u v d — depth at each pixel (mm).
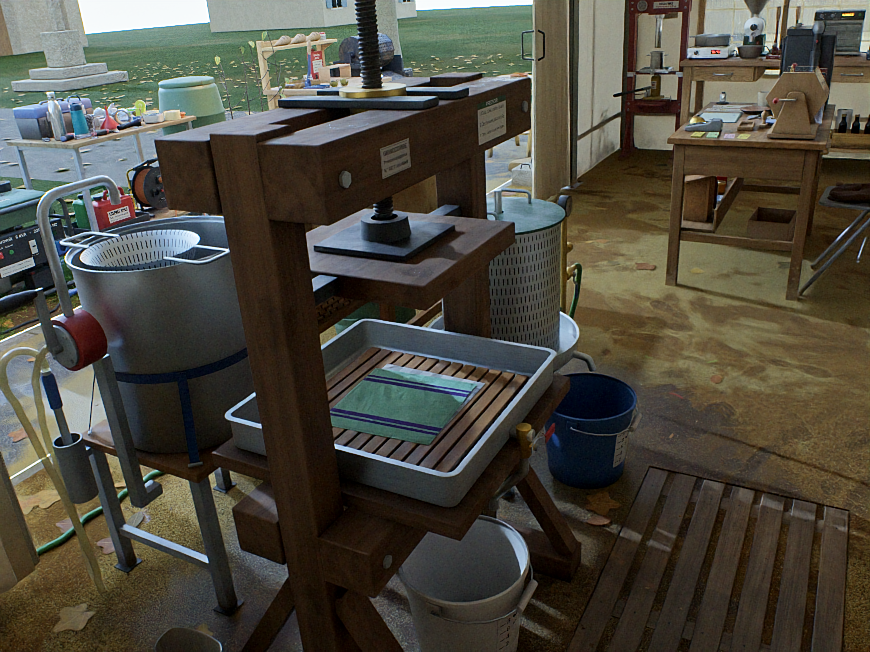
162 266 1677
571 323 2400
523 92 1538
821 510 2157
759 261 4037
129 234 1862
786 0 5711
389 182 1130
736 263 4029
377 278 1248
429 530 1283
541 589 1933
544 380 1616
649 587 1917
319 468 1268
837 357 2989
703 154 3463
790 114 3270
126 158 7958
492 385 1630
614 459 2269
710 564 1987
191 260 1766
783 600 1847
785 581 1904
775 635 1749
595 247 4402
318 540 1302
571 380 2433
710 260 4093
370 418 1528
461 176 1636
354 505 1349
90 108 4506
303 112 1259
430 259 1321
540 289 2140
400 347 1856
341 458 1363
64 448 1817
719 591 1888
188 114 5051
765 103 4010
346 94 1286
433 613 1563
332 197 1007
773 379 2858
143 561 2115
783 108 3273
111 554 2150
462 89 1306
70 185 1561
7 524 1957
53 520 2310
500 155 6972
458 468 1269
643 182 5749
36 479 2521
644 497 2254
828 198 3450
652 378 2922
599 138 6376
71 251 1788
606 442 2219
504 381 1643
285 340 1143
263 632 1536
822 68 3724
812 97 3223
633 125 6848
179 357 1714
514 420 1483
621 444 2261
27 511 2353
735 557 1996
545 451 2508
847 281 3710
